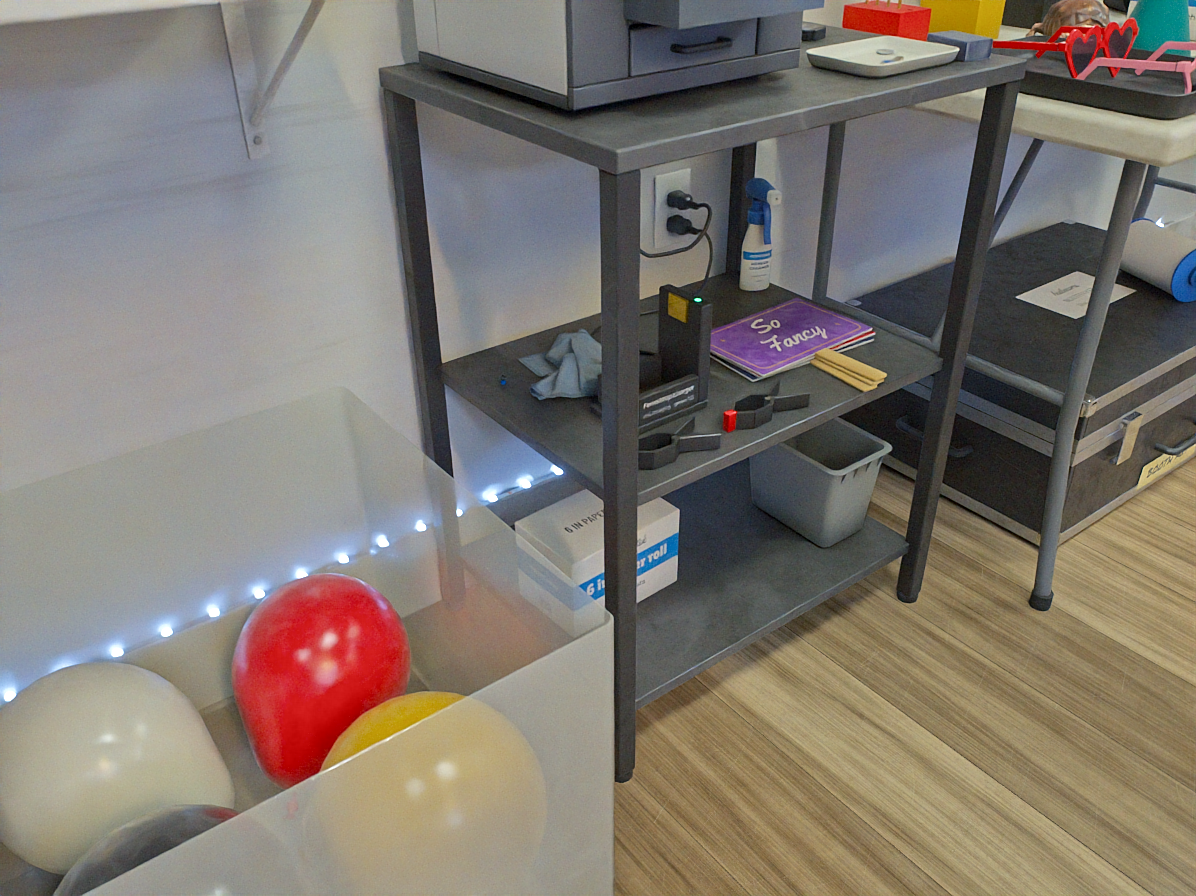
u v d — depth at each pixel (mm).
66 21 992
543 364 1369
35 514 1173
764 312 1473
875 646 1504
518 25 978
